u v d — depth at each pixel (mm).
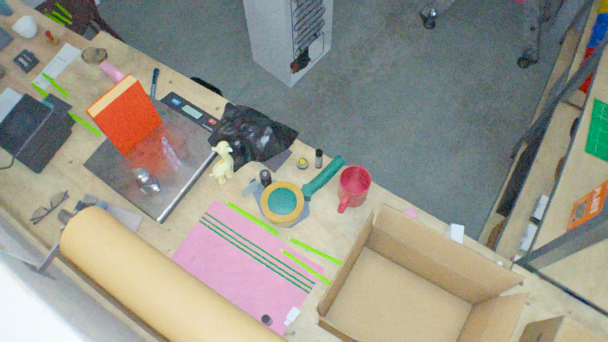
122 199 1200
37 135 1152
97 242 787
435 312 1062
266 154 1200
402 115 2341
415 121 2325
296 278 1107
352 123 2323
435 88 2412
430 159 2233
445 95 2392
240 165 1201
